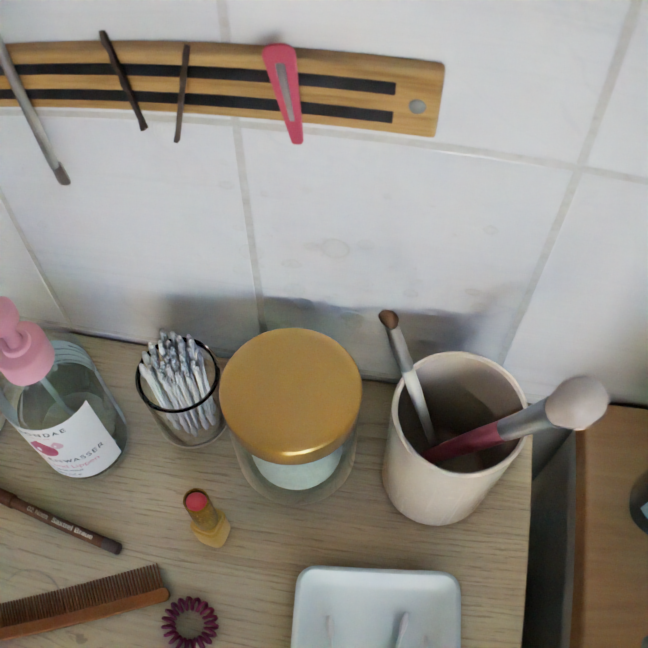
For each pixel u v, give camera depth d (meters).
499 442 0.317
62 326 0.463
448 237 0.313
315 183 0.299
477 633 0.345
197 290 0.391
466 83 0.238
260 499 0.394
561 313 0.346
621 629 0.322
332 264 0.347
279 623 0.351
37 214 0.354
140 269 0.383
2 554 0.369
